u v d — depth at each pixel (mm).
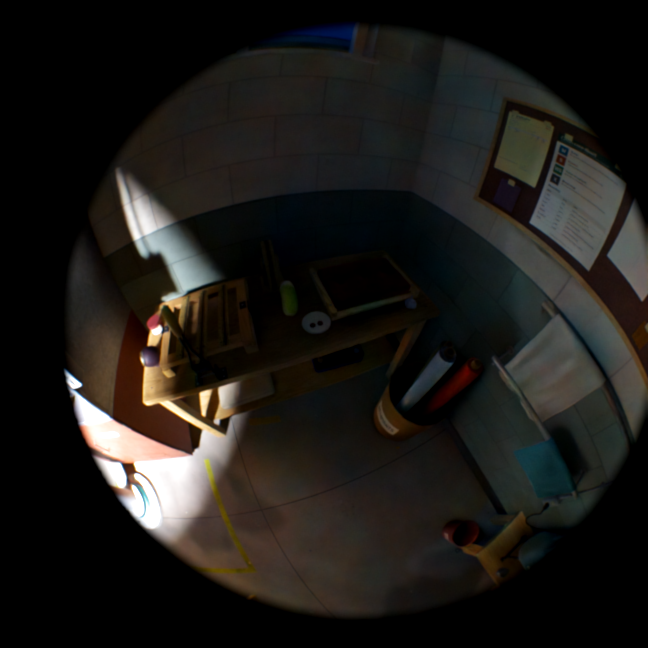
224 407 1085
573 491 356
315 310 984
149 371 622
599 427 409
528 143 441
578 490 417
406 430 1102
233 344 722
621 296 324
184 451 867
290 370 1385
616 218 262
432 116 758
